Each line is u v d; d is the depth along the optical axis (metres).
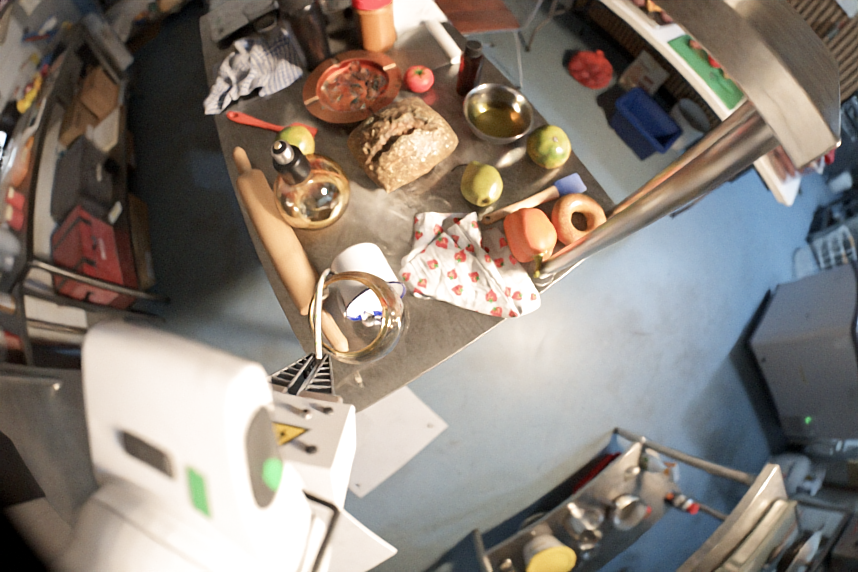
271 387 0.160
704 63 1.047
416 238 0.508
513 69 1.869
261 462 0.060
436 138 0.506
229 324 1.204
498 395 1.230
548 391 1.249
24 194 0.408
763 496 0.343
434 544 0.936
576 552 0.771
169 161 1.445
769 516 0.290
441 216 0.527
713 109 1.052
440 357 0.454
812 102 0.079
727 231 1.630
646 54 1.660
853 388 0.586
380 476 1.043
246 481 0.050
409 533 0.951
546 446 1.156
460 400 1.211
